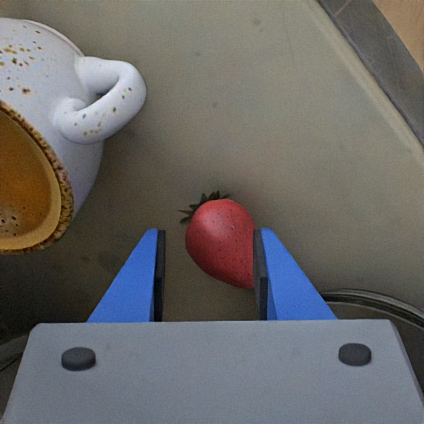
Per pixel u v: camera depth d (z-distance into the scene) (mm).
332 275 332
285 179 312
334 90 285
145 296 244
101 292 375
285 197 317
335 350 195
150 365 187
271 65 287
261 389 181
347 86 283
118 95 262
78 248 364
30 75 271
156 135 317
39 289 386
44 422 168
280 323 205
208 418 171
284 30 278
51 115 269
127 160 328
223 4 279
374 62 281
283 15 275
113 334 198
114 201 342
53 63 279
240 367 188
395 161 294
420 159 292
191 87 301
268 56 285
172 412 173
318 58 280
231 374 185
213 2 280
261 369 187
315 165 305
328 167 304
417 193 299
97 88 285
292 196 315
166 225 342
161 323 203
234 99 299
